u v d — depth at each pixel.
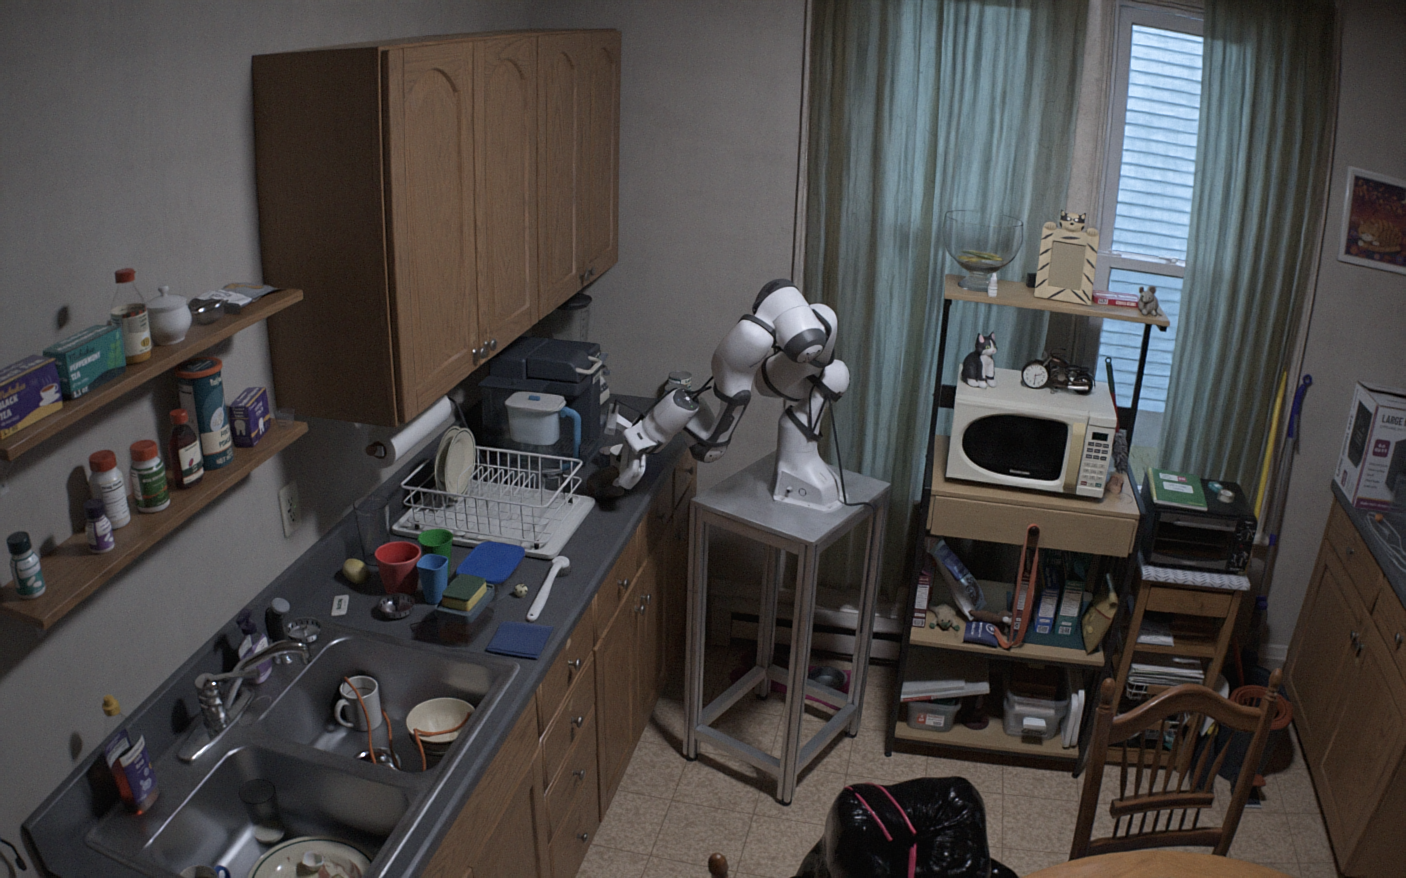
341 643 2.189
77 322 1.516
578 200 2.955
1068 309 2.799
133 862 1.496
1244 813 2.933
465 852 1.844
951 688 3.167
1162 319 2.754
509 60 2.361
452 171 2.155
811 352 2.472
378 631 2.230
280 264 2.024
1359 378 2.995
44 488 1.476
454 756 1.860
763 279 3.362
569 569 2.517
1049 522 2.853
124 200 1.584
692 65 3.148
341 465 2.466
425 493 2.862
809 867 2.717
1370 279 2.868
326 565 2.399
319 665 2.127
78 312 1.515
